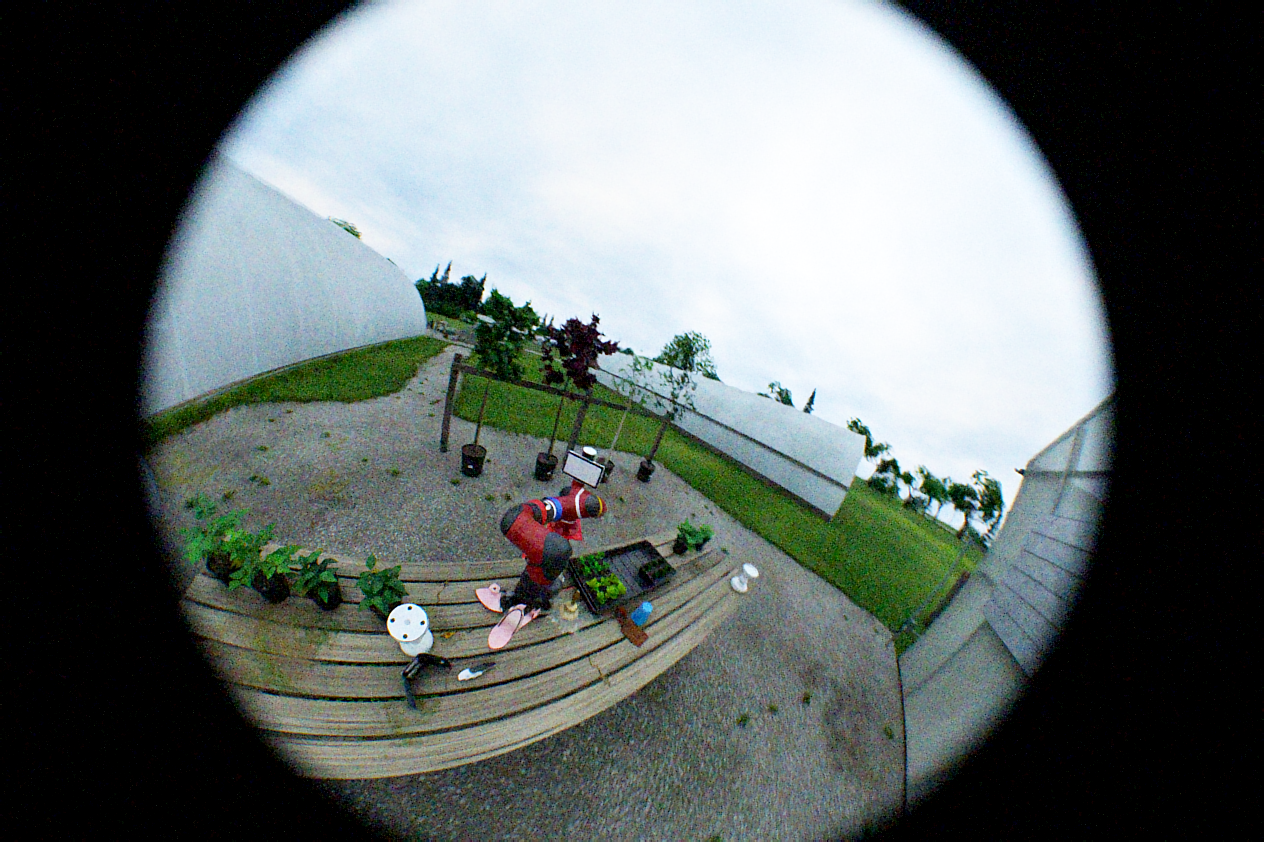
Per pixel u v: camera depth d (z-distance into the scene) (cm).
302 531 59.3
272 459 68.4
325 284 206.6
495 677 36.6
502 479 245.1
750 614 160.6
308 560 22.0
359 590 34.8
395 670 23.2
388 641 28.7
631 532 246.2
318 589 21.2
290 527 53.5
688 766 39.1
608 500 296.1
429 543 124.3
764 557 265.1
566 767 34.1
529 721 28.2
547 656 49.6
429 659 30.0
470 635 45.2
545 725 28.5
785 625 147.9
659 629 72.6
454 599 53.7
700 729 60.4
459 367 215.4
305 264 144.5
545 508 67.1
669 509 328.4
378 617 32.5
